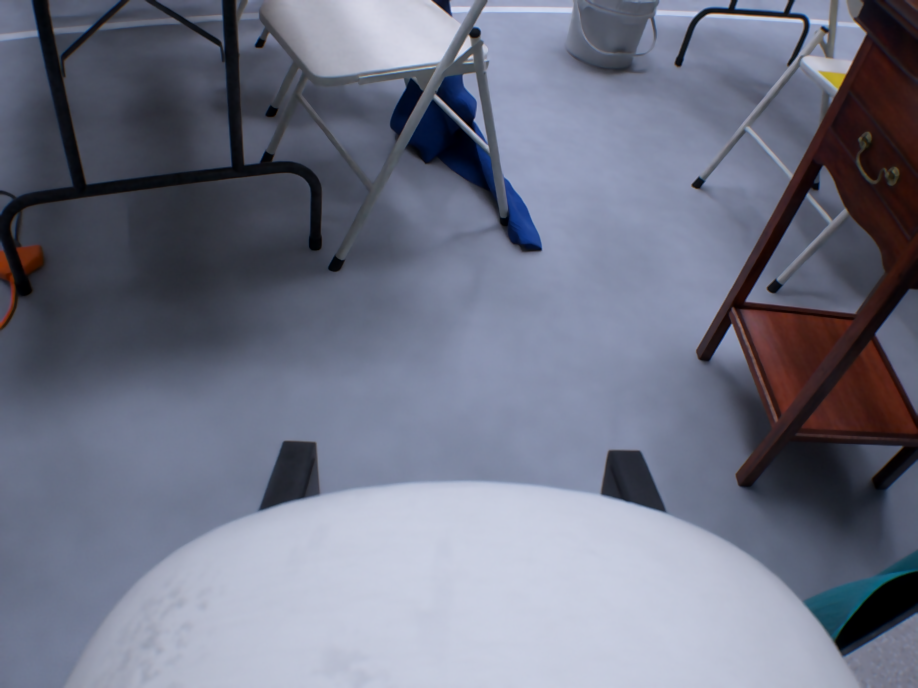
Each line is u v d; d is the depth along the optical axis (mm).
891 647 350
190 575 54
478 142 1616
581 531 54
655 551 54
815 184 2132
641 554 53
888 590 448
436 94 1887
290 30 1380
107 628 55
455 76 1785
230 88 1242
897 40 946
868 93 1017
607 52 2436
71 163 1222
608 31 2376
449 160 1919
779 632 50
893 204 956
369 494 60
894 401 1320
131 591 59
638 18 2328
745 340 1364
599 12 2340
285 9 1434
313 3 1471
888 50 963
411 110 1896
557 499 59
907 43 925
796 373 1330
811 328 1429
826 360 1094
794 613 55
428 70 1342
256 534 57
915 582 429
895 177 949
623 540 54
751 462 1292
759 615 51
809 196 1694
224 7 1133
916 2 918
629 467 89
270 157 1784
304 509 59
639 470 88
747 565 59
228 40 1175
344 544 52
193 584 53
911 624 361
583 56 2478
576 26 2441
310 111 1648
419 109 1371
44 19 1026
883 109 982
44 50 1062
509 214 1724
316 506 59
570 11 2815
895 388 1346
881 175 972
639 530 57
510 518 55
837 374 1086
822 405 1282
